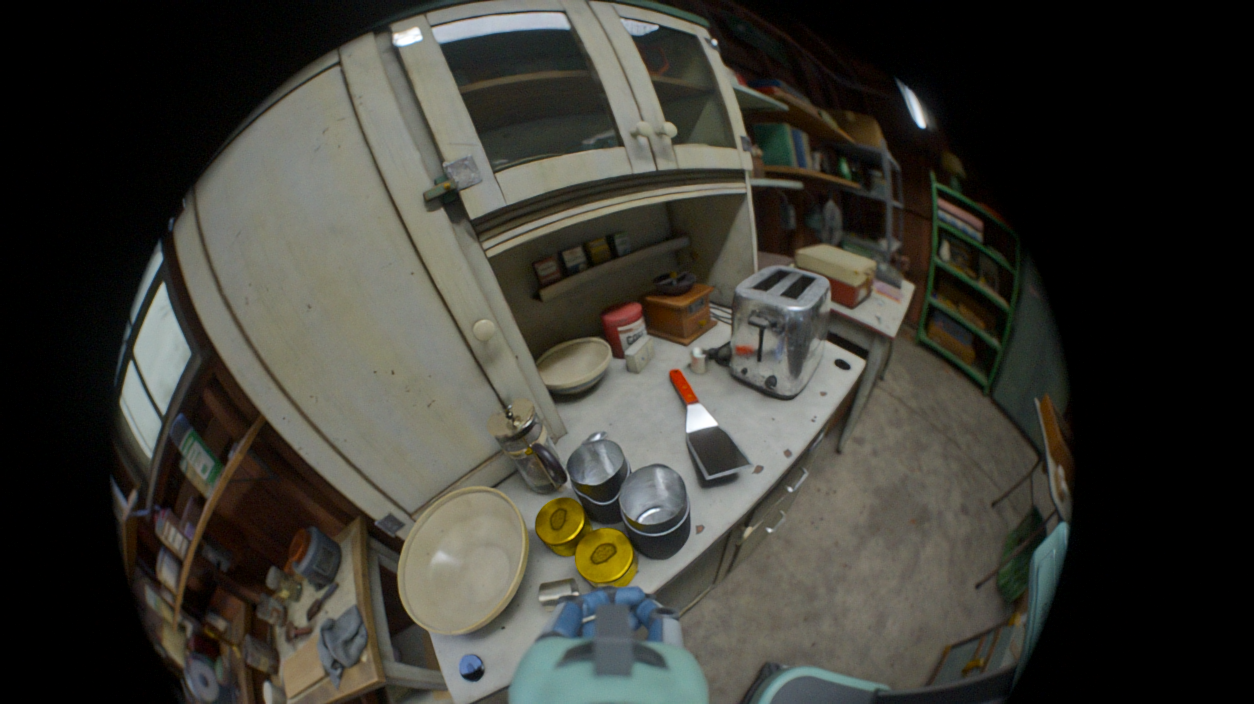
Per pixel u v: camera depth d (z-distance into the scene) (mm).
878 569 812
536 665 105
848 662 646
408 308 308
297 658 385
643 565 384
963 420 921
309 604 522
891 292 789
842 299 779
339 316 256
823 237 899
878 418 1247
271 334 201
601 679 88
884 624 659
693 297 621
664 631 152
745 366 510
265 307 177
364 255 234
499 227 317
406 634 983
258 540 565
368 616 483
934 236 670
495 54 169
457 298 332
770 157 574
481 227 306
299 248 171
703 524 396
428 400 393
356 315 271
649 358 672
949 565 601
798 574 963
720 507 405
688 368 627
